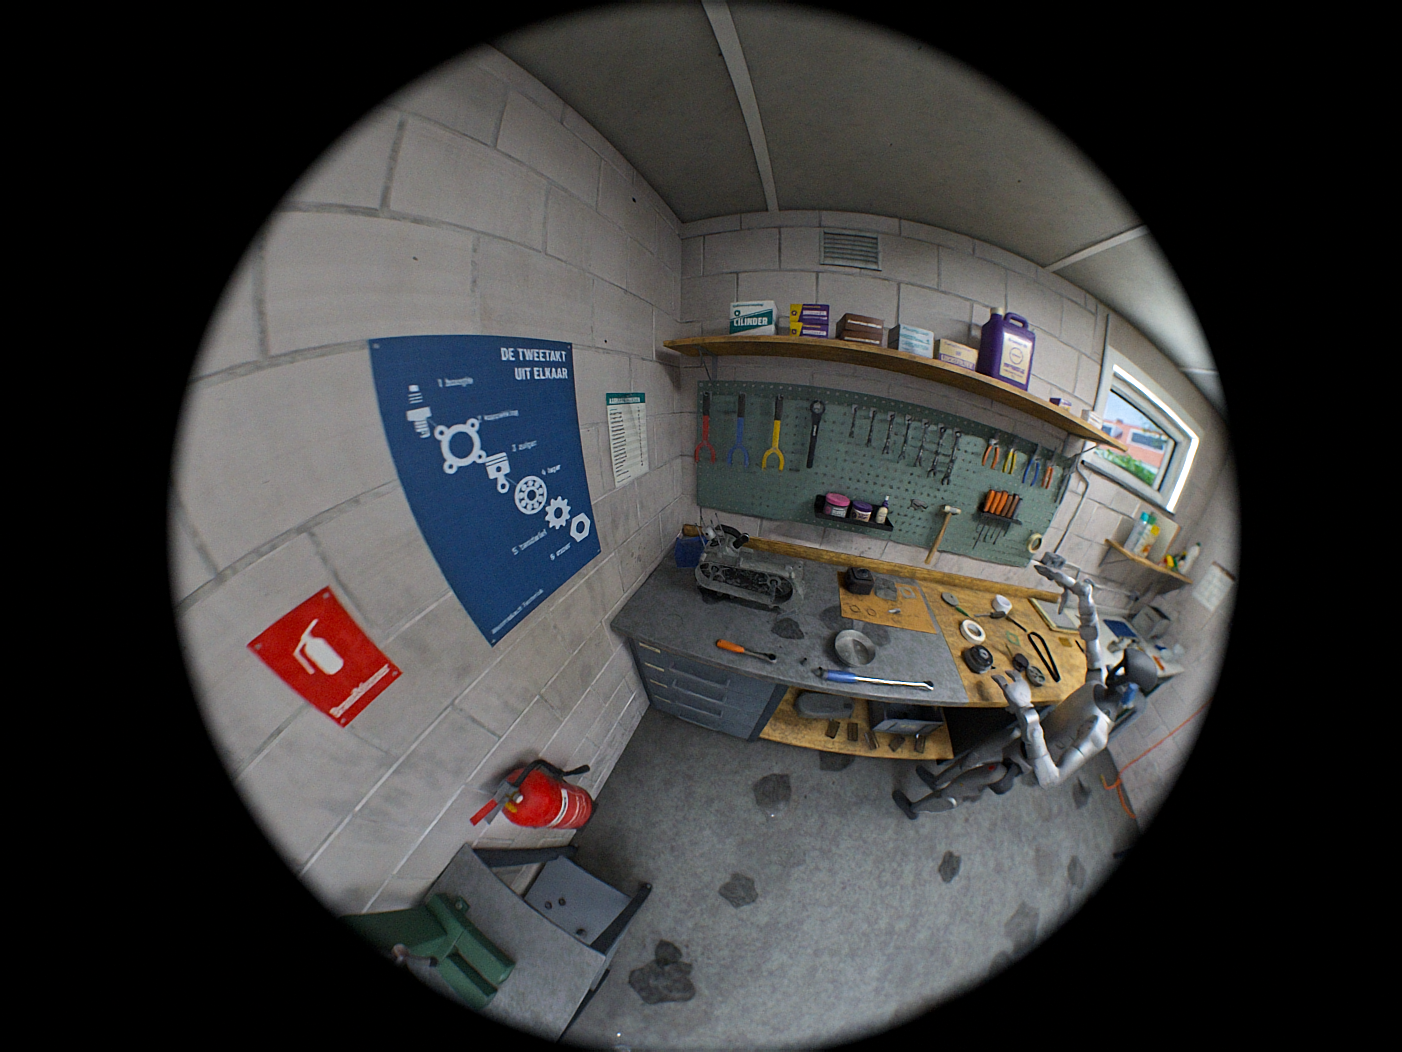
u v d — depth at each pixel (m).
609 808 0.781
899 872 0.373
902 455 0.801
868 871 0.430
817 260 0.606
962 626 0.710
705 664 0.807
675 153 0.286
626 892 0.431
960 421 0.667
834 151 0.214
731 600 0.962
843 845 0.577
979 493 0.739
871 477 0.917
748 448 1.055
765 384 0.904
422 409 0.230
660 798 0.858
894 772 0.839
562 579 0.608
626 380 0.695
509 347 0.333
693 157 0.304
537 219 0.241
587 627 0.735
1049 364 0.376
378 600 0.200
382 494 0.203
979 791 0.354
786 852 0.600
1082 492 0.467
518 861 0.288
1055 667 0.401
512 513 0.440
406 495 0.236
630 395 0.726
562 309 0.406
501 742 0.404
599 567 0.761
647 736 1.160
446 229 0.129
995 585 0.845
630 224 0.448
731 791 0.898
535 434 0.453
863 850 0.528
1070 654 0.414
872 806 0.712
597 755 0.830
